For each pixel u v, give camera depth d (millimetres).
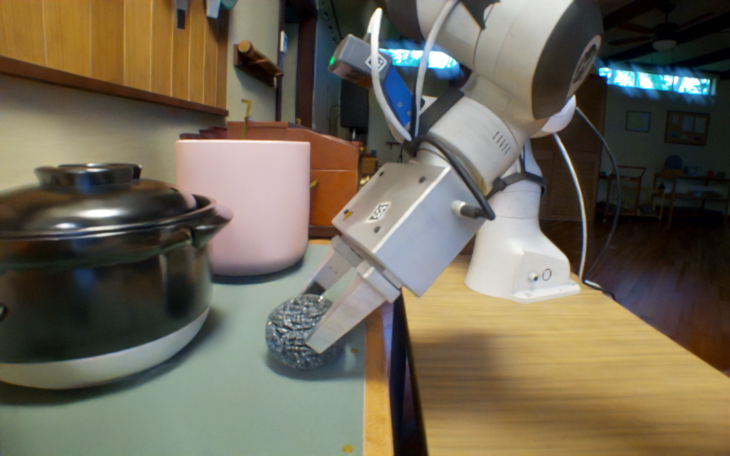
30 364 230
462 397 382
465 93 332
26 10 479
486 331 533
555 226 5314
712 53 5148
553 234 4769
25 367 231
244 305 445
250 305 446
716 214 6098
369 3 4471
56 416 234
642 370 424
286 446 230
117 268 245
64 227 233
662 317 2280
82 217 240
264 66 1628
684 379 404
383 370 331
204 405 262
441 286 712
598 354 465
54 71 525
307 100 3320
